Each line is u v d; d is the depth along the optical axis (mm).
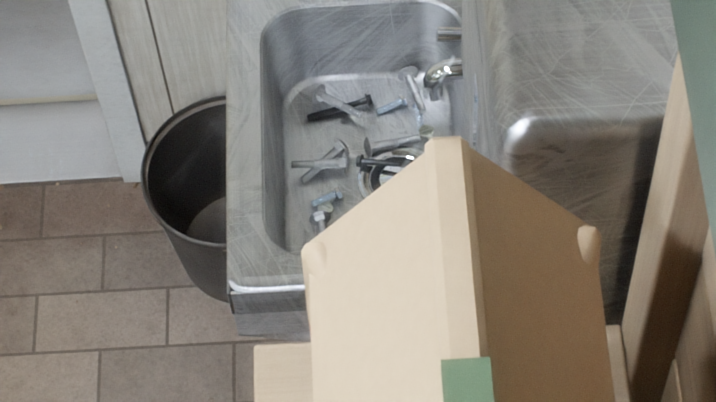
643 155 989
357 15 1898
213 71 2561
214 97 2585
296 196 1896
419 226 808
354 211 853
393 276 811
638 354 1065
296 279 1700
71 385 2612
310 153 1925
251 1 1888
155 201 2564
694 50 680
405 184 827
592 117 968
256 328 1769
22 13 2663
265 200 1759
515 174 1002
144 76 2564
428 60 1957
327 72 1974
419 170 822
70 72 2806
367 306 820
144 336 2652
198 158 2671
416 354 779
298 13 1890
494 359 764
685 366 1030
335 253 854
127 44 2493
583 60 988
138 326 2661
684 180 884
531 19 1005
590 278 852
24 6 2648
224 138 2661
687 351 1020
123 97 2589
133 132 2673
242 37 1863
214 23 2458
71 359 2636
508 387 763
